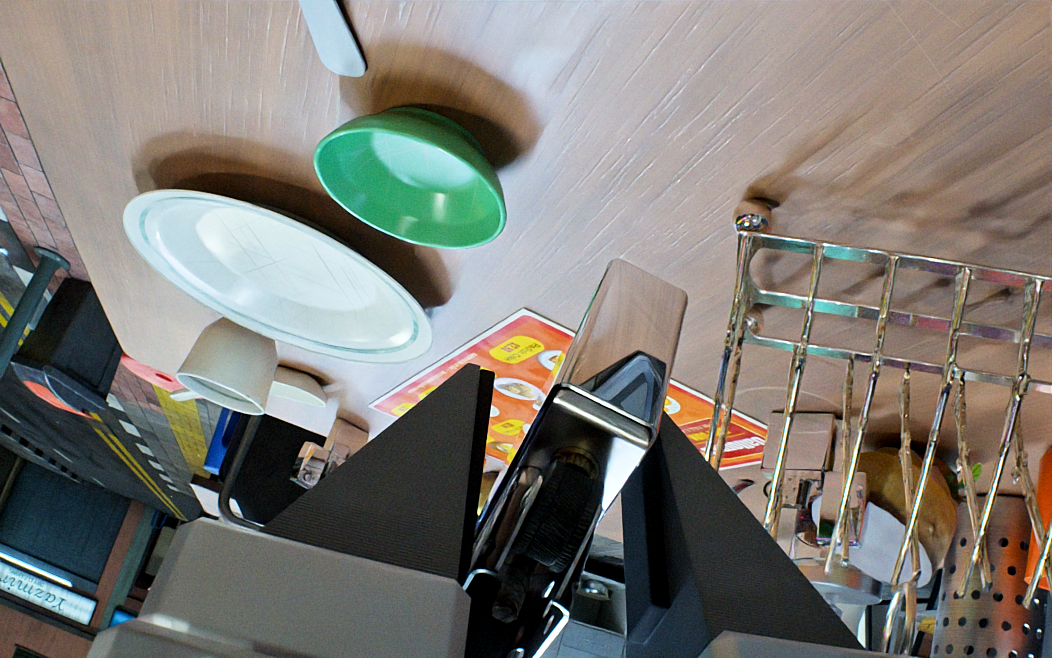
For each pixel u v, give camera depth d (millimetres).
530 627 90
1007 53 182
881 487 394
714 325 366
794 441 419
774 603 73
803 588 76
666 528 85
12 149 2210
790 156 247
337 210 369
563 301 388
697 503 85
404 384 578
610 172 284
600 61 235
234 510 2057
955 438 399
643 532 86
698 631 69
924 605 3476
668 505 87
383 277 377
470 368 98
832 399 401
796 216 274
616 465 86
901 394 312
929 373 346
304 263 425
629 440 84
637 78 237
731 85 227
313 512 68
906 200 247
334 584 58
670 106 244
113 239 488
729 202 279
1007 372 323
